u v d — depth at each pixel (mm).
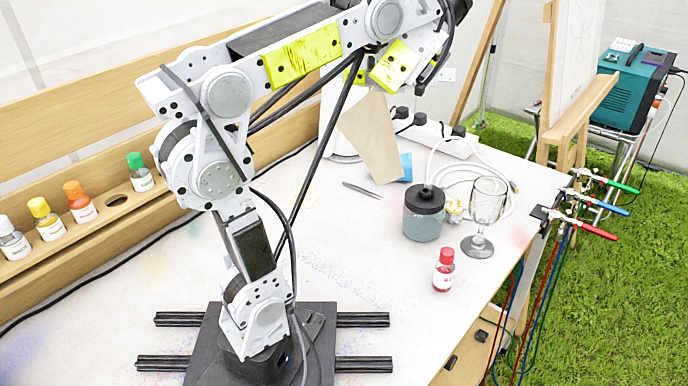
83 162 777
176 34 1044
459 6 525
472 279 850
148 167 884
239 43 428
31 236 737
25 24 800
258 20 956
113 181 836
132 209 804
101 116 771
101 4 890
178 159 406
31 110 680
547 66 1175
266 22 449
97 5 884
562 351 1535
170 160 414
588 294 1770
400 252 909
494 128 2815
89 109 750
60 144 734
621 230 2063
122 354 728
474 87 2601
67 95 713
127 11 936
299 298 818
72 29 866
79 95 728
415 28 515
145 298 820
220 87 383
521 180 1099
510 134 2757
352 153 1169
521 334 1610
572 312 1668
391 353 727
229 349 620
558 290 1770
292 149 1211
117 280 855
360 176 1119
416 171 1134
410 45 517
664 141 2227
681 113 2117
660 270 1859
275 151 1161
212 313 760
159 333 760
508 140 2708
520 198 1043
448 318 780
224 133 411
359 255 903
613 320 1646
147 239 946
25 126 682
